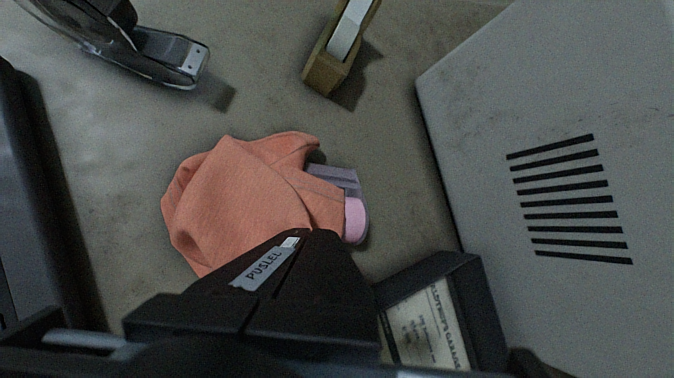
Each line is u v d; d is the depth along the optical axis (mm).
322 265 102
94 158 174
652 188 156
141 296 174
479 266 256
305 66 235
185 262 188
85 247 166
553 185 202
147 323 63
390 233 270
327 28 222
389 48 309
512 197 233
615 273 181
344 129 264
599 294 193
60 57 174
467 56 238
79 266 163
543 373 54
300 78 251
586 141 178
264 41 240
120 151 181
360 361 57
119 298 169
